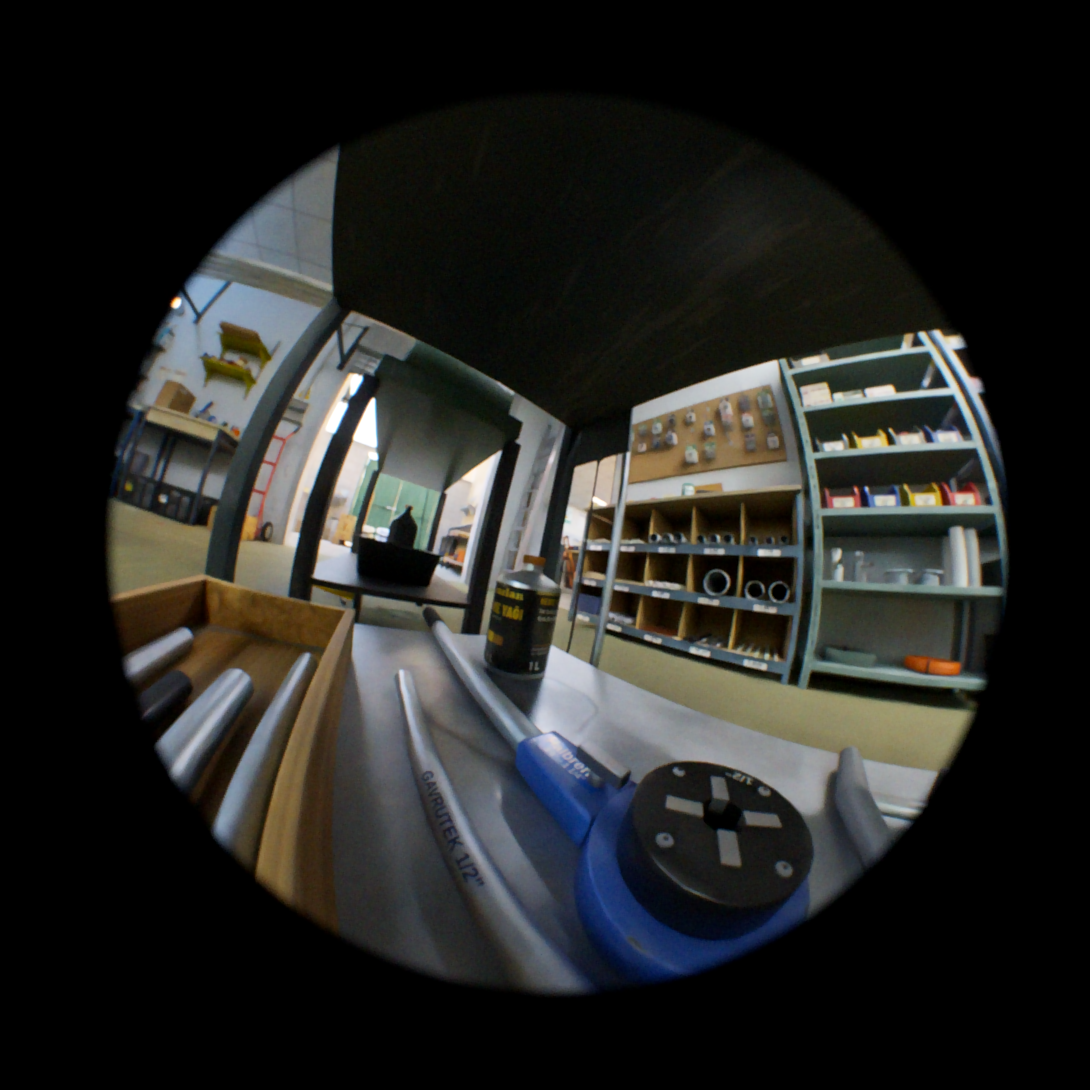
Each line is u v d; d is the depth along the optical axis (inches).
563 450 23.13
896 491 17.89
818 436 34.73
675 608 60.24
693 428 66.16
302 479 65.38
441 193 3.90
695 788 2.91
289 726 2.88
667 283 7.54
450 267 7.79
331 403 68.44
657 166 2.58
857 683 22.17
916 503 14.78
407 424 22.98
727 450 56.61
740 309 7.37
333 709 3.87
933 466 13.35
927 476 15.62
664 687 27.70
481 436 24.39
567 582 202.55
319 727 2.46
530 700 9.77
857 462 24.55
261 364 43.44
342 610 8.34
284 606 6.56
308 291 32.99
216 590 4.43
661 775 3.38
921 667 11.18
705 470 61.39
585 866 2.06
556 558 21.73
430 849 2.25
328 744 2.93
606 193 4.06
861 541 28.68
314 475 143.84
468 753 5.51
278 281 24.82
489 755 5.66
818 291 4.39
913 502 15.24
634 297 8.81
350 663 7.93
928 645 13.47
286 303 43.03
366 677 7.50
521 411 130.91
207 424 27.28
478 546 23.18
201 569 15.00
